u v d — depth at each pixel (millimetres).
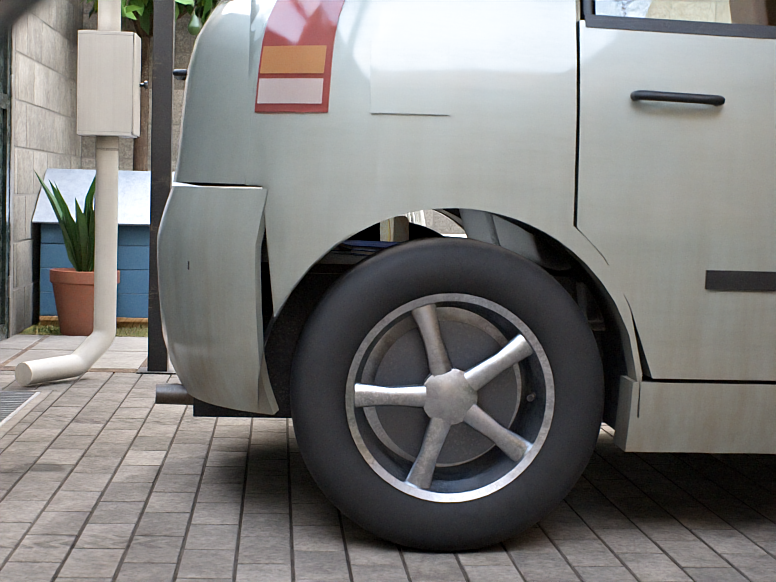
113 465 3440
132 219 6635
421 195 2611
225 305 2719
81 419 4095
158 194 5101
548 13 2648
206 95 2808
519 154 2618
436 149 2610
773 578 2578
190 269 2784
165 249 2905
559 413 2668
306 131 2637
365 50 2626
